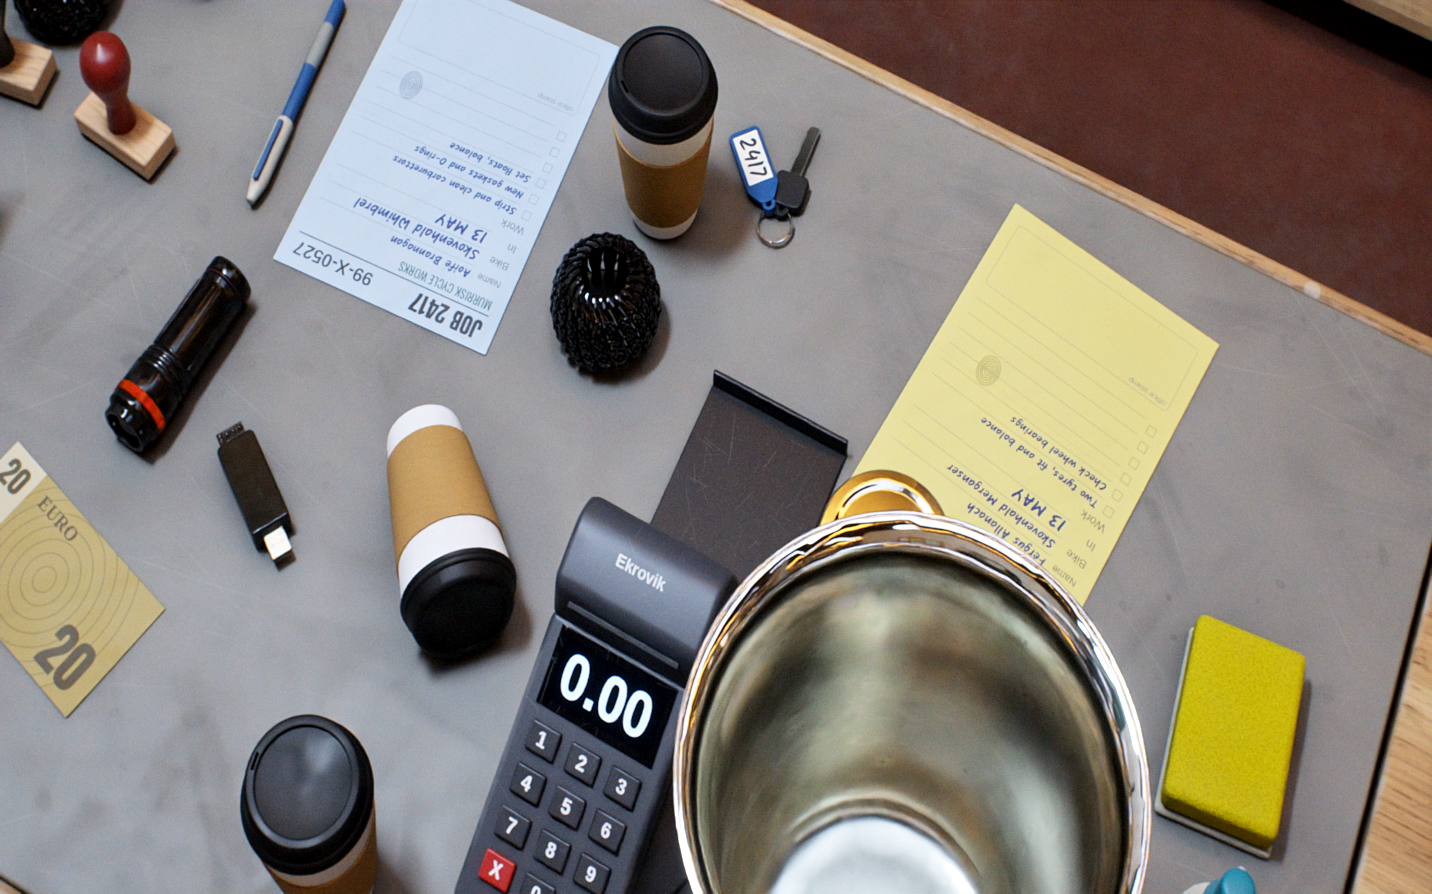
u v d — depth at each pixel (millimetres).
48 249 1202
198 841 1043
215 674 1085
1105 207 1238
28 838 1042
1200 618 1091
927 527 869
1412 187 2413
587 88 1265
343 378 1168
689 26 1291
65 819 1047
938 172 1246
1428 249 2374
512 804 960
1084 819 860
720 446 1152
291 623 1099
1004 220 1231
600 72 1271
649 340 1163
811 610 881
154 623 1097
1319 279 2351
